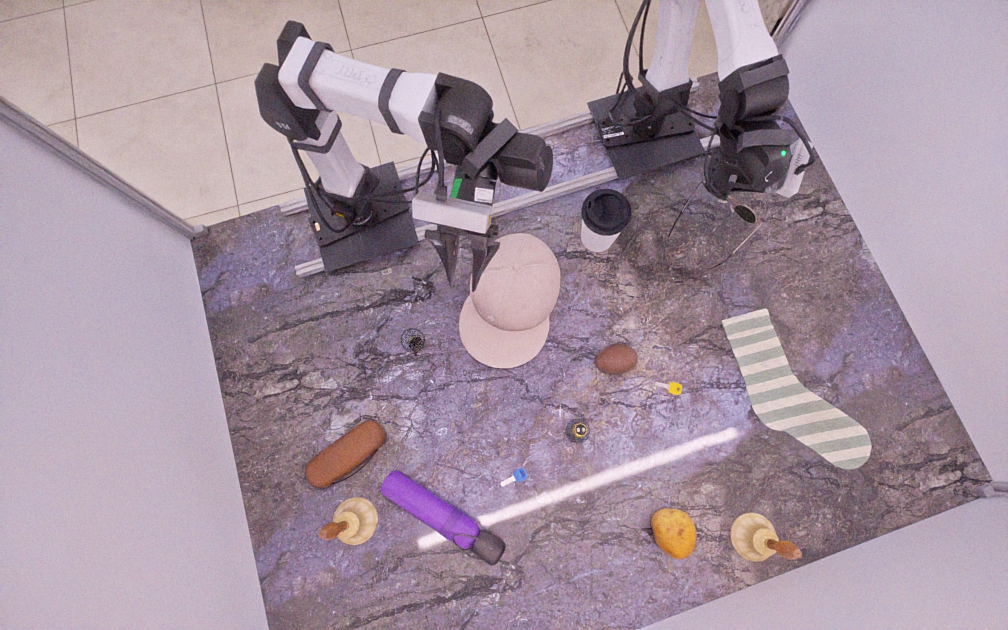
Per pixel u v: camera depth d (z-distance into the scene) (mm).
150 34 2287
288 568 926
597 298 1043
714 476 961
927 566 767
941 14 783
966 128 801
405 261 1064
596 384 1002
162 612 682
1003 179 773
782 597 830
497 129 612
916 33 829
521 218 1086
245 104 2200
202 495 844
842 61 982
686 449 973
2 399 561
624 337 1024
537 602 912
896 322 1029
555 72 2232
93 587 595
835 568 868
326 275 1058
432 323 1033
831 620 712
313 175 2120
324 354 1019
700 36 2272
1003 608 608
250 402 997
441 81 585
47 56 2262
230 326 1033
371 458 946
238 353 1020
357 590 917
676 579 919
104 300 767
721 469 964
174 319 928
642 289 1047
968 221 845
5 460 542
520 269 937
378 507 950
